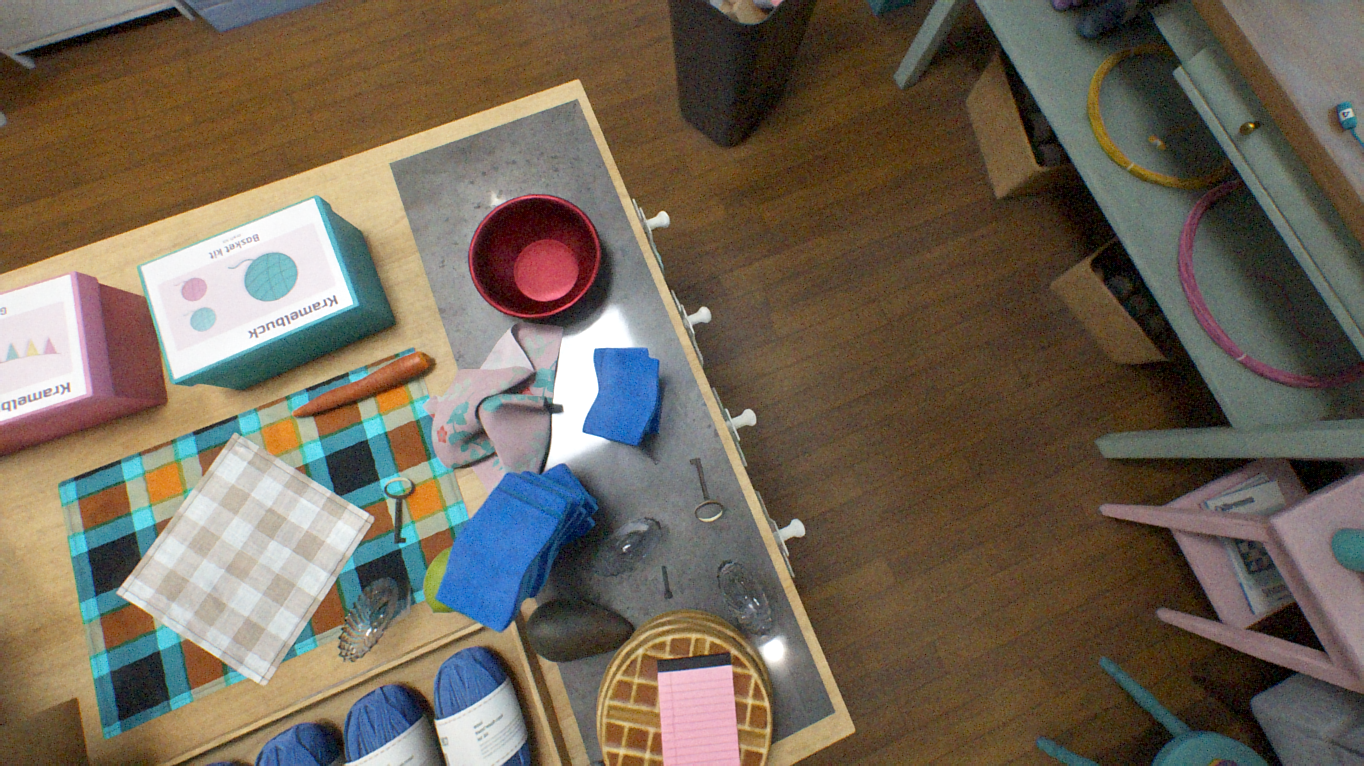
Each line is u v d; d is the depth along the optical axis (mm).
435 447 584
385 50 1607
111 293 594
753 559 601
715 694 499
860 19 1687
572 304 598
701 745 490
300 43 1602
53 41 1516
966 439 1424
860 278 1508
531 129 701
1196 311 1099
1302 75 787
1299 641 1347
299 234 575
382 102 1571
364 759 482
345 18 1625
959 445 1420
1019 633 1329
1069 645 1327
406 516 600
